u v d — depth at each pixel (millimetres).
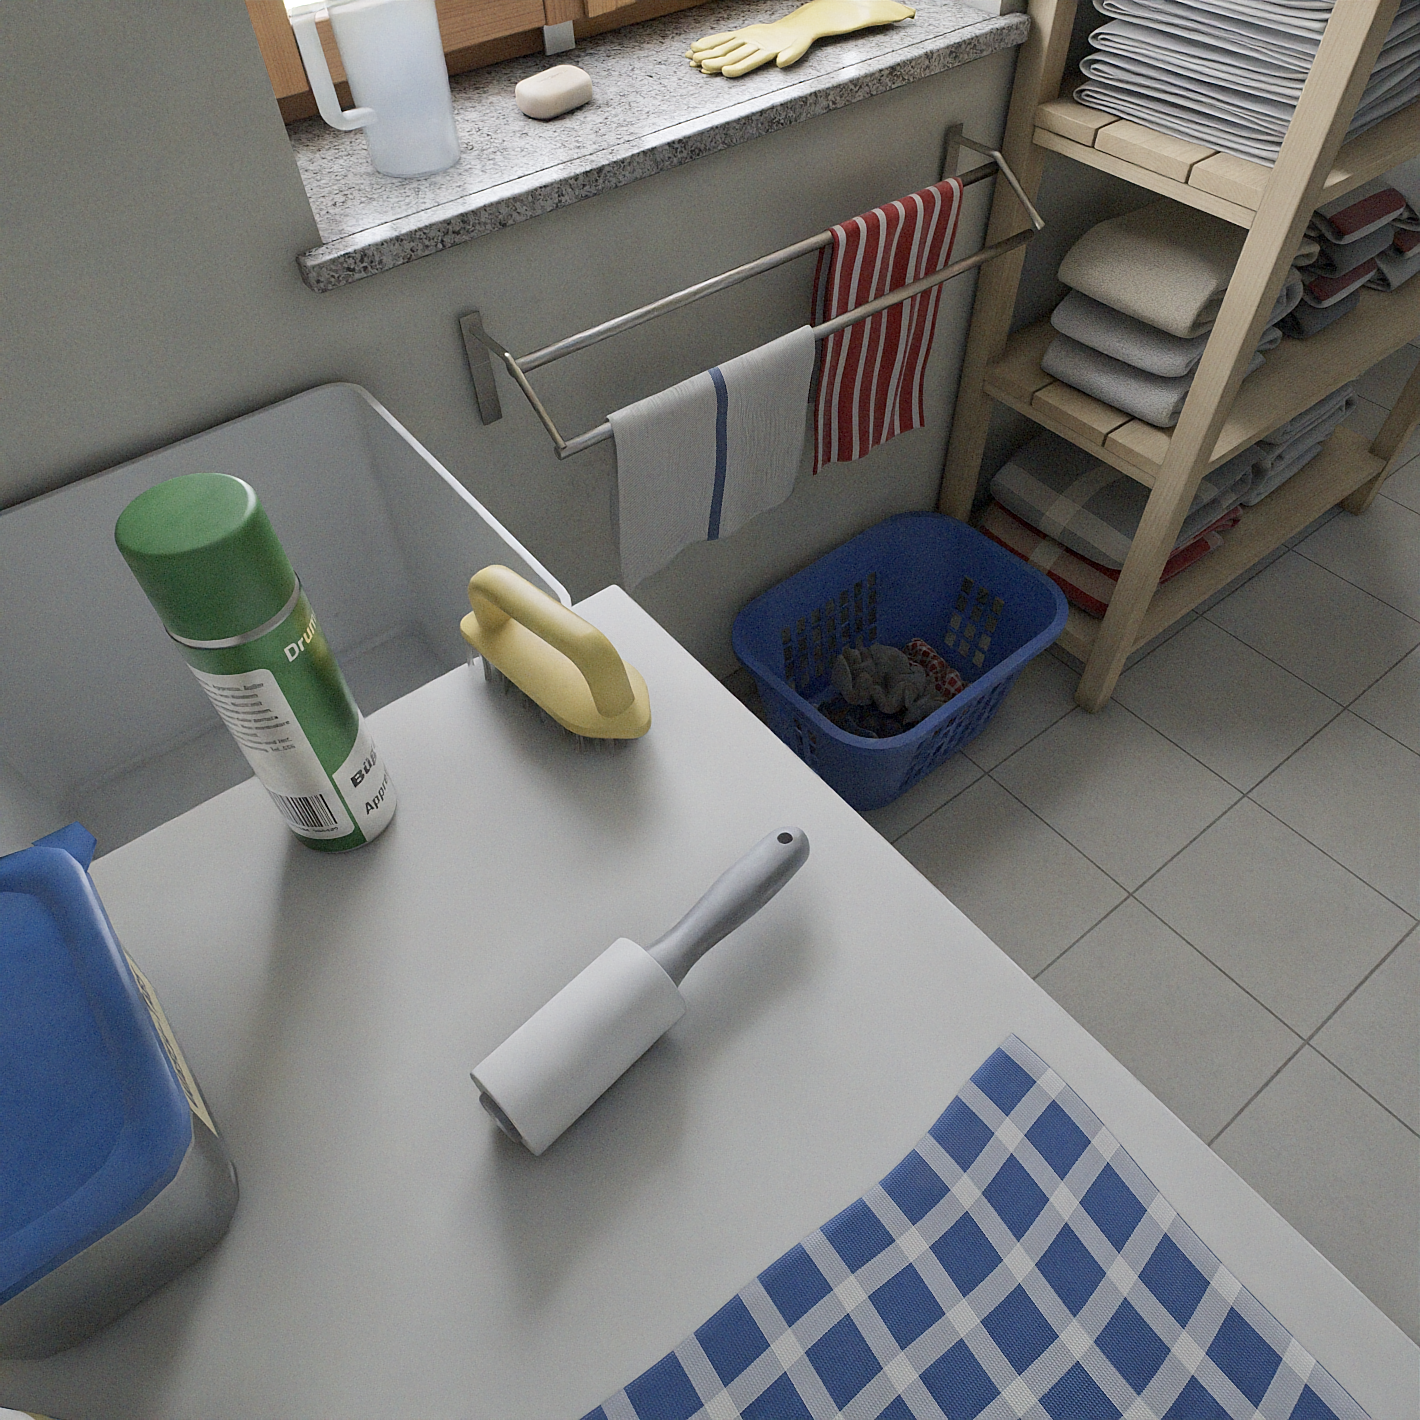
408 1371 453
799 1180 499
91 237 821
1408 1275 1255
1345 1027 1455
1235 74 1184
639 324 1106
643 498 1148
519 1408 443
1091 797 1717
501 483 1232
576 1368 451
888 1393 442
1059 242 1641
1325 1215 1300
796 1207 491
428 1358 455
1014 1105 517
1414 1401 435
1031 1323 457
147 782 1083
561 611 637
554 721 688
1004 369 1621
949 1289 466
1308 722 1806
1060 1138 506
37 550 919
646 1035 512
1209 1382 440
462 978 571
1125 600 1632
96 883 617
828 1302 464
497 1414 442
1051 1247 476
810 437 1547
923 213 1261
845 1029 546
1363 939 1540
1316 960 1520
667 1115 520
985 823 1690
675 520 1201
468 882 610
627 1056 507
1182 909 1580
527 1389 447
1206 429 1369
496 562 889
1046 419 1585
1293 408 1534
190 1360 458
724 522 1248
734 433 1163
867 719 1767
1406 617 1961
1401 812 1681
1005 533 1854
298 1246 486
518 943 584
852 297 1279
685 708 692
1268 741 1781
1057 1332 454
